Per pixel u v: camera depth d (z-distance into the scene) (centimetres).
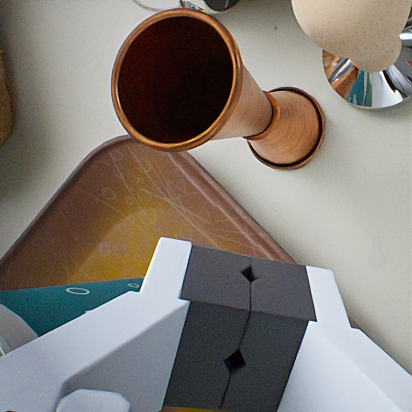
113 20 29.1
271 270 7.4
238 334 6.4
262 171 25.9
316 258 24.7
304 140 23.9
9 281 27.6
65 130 29.3
